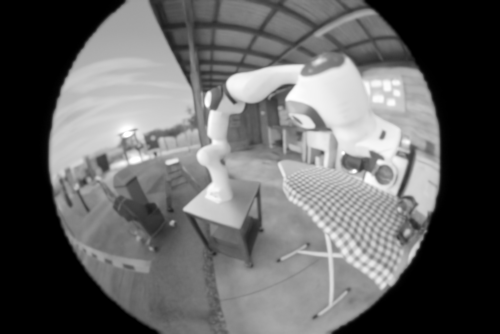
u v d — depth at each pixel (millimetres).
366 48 699
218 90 409
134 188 1347
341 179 458
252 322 254
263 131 4859
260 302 417
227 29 993
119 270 372
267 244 954
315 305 280
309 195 411
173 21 700
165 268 644
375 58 768
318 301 303
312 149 2529
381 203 231
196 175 2811
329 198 364
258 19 890
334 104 113
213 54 1797
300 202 389
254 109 4713
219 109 462
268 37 1162
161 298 329
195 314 282
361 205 273
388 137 91
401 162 628
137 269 510
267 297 452
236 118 4590
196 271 684
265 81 300
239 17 864
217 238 791
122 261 501
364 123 110
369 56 832
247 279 625
